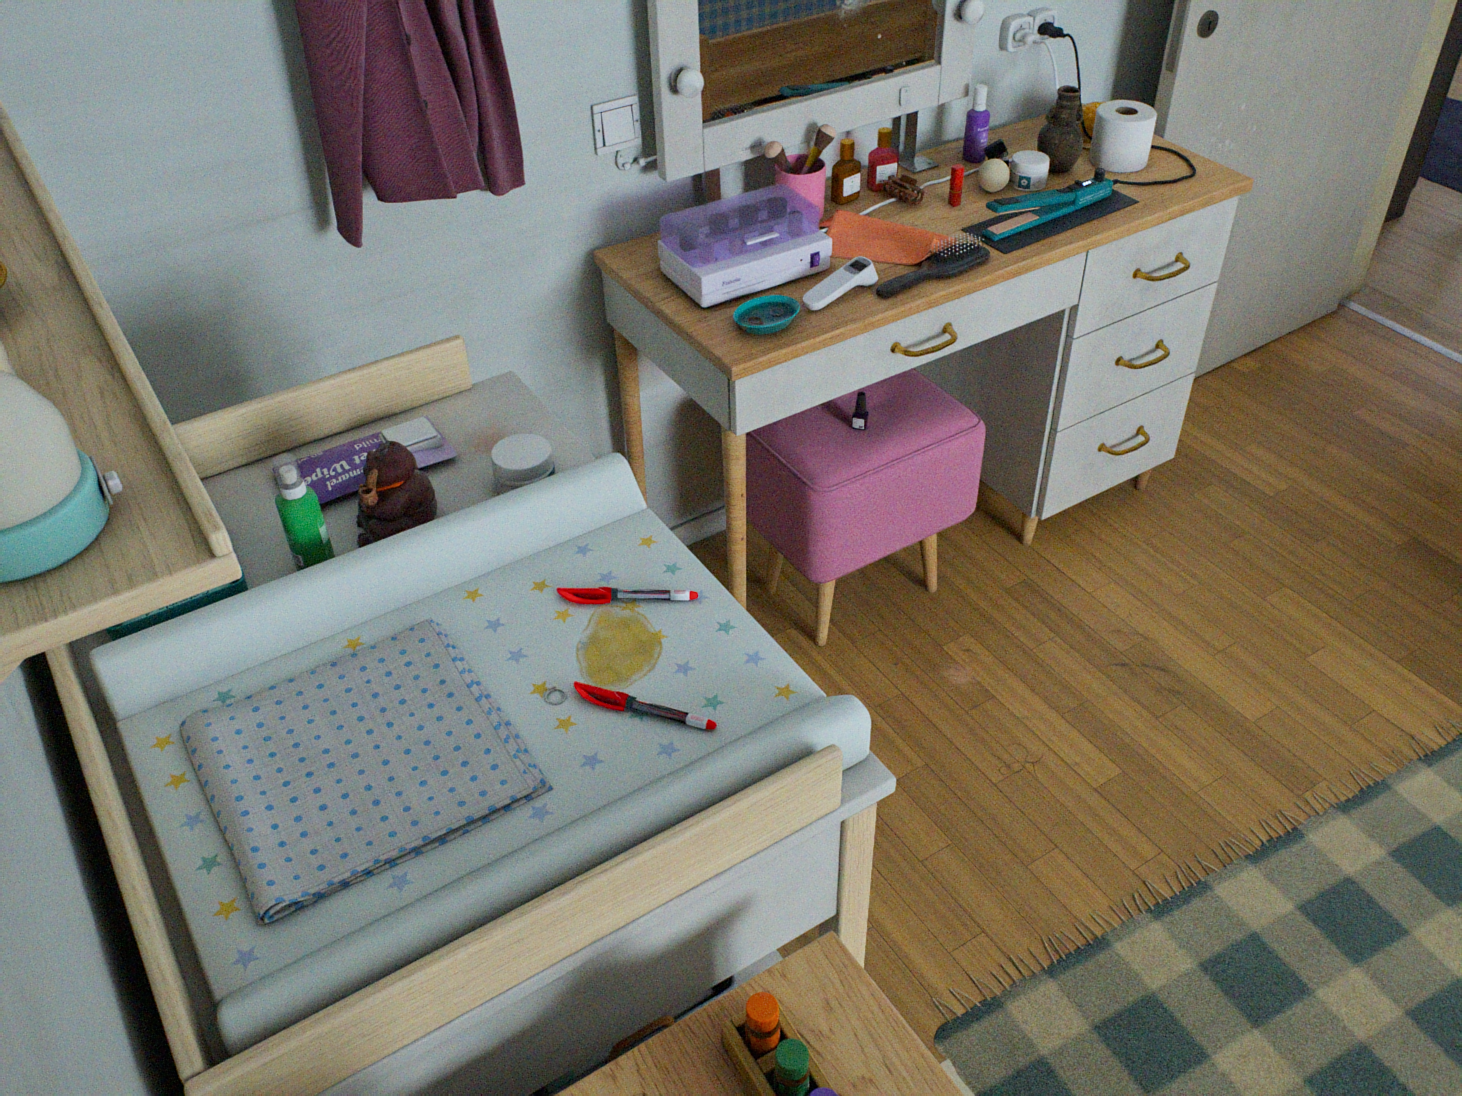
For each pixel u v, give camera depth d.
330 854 1.040
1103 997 1.934
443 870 1.036
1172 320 2.505
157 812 1.086
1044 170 2.330
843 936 1.241
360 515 1.386
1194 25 2.481
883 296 2.055
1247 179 2.373
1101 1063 1.855
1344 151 3.042
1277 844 2.139
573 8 1.967
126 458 0.736
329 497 1.427
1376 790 2.221
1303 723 2.347
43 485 0.641
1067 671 2.456
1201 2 2.457
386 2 1.724
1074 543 2.742
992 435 2.661
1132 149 2.372
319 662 1.218
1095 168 2.420
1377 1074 1.836
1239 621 2.553
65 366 0.812
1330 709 2.372
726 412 2.011
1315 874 2.093
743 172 2.313
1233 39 2.573
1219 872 2.102
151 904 0.971
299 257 1.944
